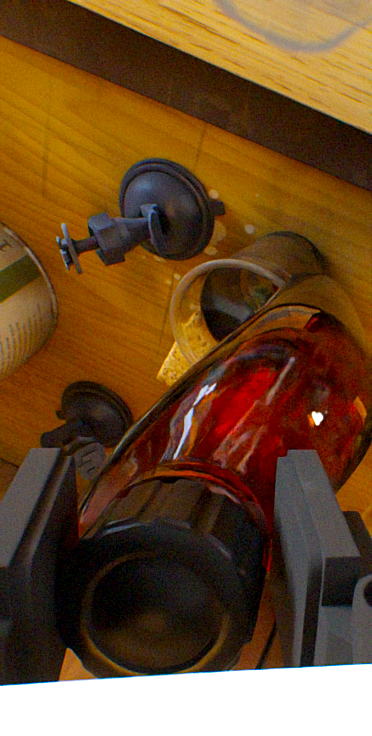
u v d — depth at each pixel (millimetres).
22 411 524
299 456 123
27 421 529
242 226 383
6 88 371
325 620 91
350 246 373
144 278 421
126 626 101
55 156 388
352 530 115
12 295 410
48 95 367
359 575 102
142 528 99
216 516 106
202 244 390
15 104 375
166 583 100
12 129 385
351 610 94
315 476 115
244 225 382
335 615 93
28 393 510
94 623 103
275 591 127
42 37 346
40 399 511
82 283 436
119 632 102
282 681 52
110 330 453
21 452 554
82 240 353
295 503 108
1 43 357
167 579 100
